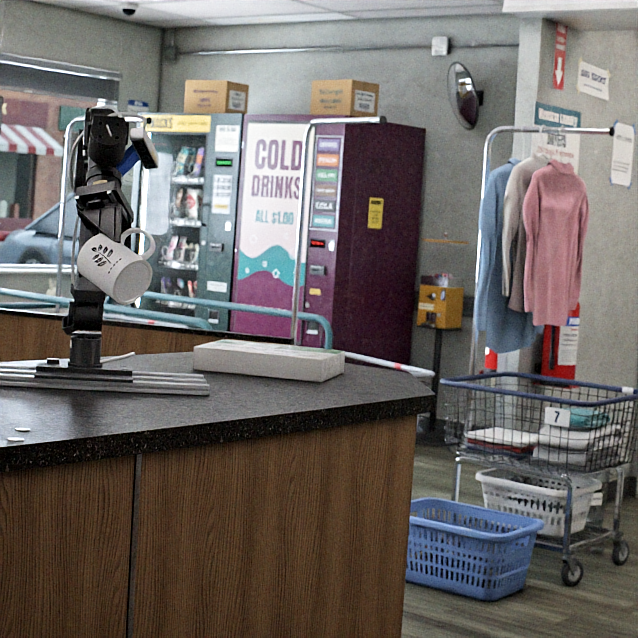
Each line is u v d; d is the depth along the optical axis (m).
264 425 2.304
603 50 5.782
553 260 4.927
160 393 2.472
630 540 5.357
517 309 4.846
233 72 8.832
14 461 1.852
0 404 2.196
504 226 4.790
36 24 8.318
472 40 7.697
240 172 7.644
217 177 7.718
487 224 4.832
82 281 2.464
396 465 2.709
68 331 2.480
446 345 7.722
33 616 1.936
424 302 7.479
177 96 9.144
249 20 8.599
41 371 2.458
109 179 2.154
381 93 8.081
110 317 6.548
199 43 9.037
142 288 2.077
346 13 8.015
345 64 8.259
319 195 7.247
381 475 2.667
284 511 2.417
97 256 2.047
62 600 1.983
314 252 7.258
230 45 8.860
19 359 3.973
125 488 2.083
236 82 8.130
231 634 2.312
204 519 2.240
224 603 2.293
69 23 8.542
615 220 5.975
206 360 2.861
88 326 2.476
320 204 7.240
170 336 3.848
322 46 8.377
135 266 2.041
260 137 7.522
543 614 4.244
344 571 2.582
